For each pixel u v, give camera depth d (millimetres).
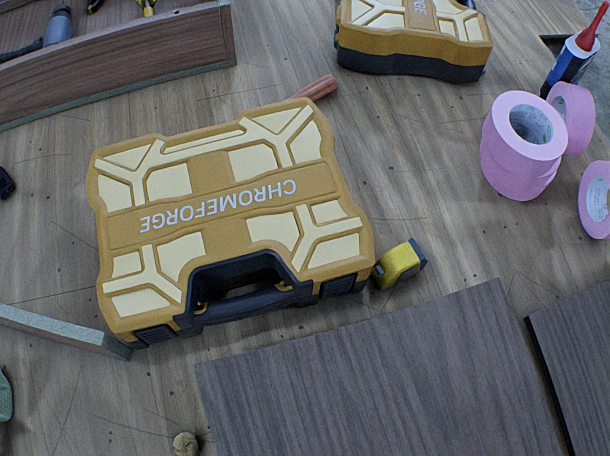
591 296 671
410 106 843
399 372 568
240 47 897
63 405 592
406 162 789
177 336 649
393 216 743
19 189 745
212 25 769
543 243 731
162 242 594
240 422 535
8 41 896
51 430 573
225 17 761
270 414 541
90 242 707
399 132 816
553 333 645
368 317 672
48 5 949
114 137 796
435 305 607
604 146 830
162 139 663
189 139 665
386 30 778
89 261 693
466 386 560
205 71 864
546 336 643
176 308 557
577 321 653
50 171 762
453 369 570
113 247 587
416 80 873
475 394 555
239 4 959
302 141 670
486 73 893
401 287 693
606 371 616
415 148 802
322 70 874
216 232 602
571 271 709
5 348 621
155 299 563
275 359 572
